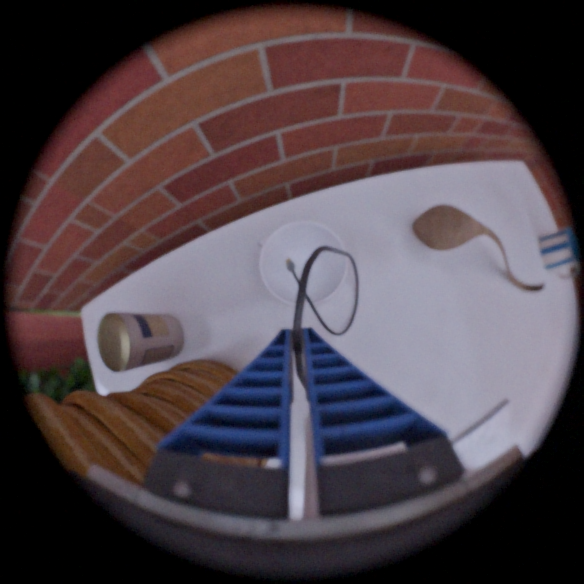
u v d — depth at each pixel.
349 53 0.137
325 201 0.282
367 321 0.258
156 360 0.221
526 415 0.197
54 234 0.198
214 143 0.241
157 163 0.225
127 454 0.058
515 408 0.206
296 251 0.262
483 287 0.245
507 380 0.219
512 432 0.198
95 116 0.102
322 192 0.284
